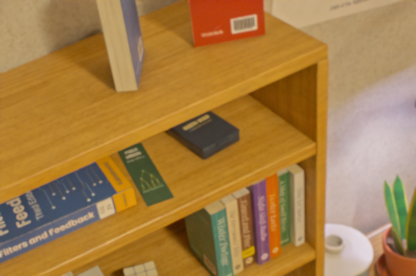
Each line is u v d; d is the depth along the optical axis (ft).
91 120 2.902
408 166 5.520
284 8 4.068
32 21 3.439
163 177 3.343
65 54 3.446
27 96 3.190
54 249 3.104
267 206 3.552
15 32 3.433
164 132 3.644
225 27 3.133
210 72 2.997
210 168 3.318
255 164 3.266
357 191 5.414
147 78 3.077
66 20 3.516
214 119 3.510
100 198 3.152
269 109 3.604
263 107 3.625
